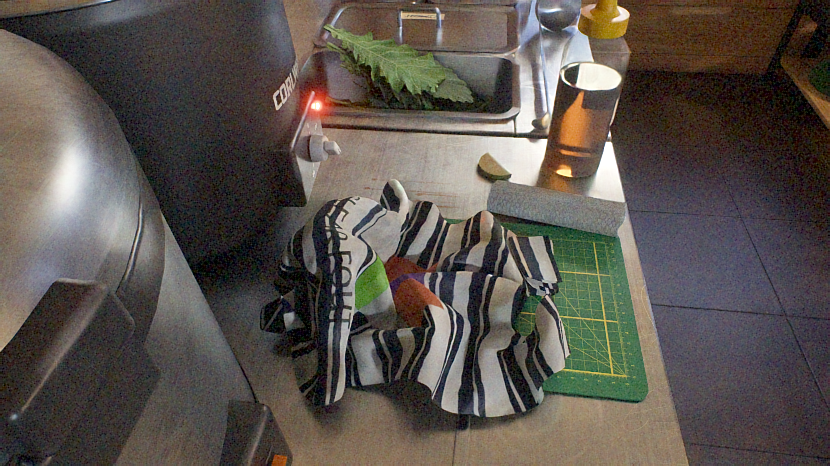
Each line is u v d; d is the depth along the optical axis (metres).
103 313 0.133
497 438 0.365
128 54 0.318
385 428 0.372
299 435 0.370
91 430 0.140
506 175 0.564
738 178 1.867
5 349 0.120
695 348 1.377
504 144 0.614
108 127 0.186
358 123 0.654
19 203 0.137
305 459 0.358
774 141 2.020
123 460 0.165
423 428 0.371
